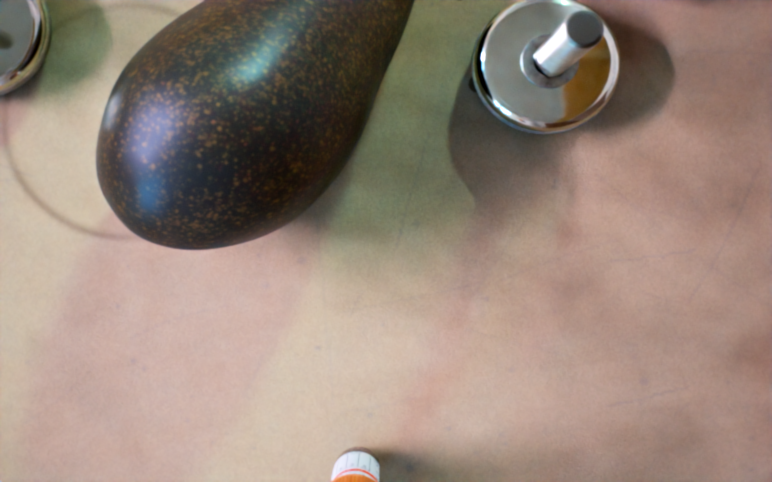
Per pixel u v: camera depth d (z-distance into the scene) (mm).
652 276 416
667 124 415
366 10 375
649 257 416
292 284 415
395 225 415
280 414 416
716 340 416
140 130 346
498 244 415
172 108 344
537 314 416
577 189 415
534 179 415
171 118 344
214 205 352
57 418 416
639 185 415
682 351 416
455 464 416
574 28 330
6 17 397
